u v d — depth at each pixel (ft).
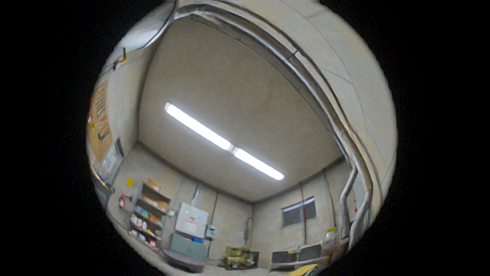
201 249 6.125
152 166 9.264
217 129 7.602
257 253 7.933
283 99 5.963
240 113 6.760
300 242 6.264
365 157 1.425
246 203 13.918
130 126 6.551
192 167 10.648
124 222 3.407
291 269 3.970
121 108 4.239
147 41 0.703
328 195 7.374
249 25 1.196
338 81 1.010
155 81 5.599
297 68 1.572
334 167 8.342
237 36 4.112
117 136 4.834
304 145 7.759
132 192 6.196
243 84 5.697
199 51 4.632
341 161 7.929
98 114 1.858
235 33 4.006
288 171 9.699
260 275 3.788
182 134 8.158
